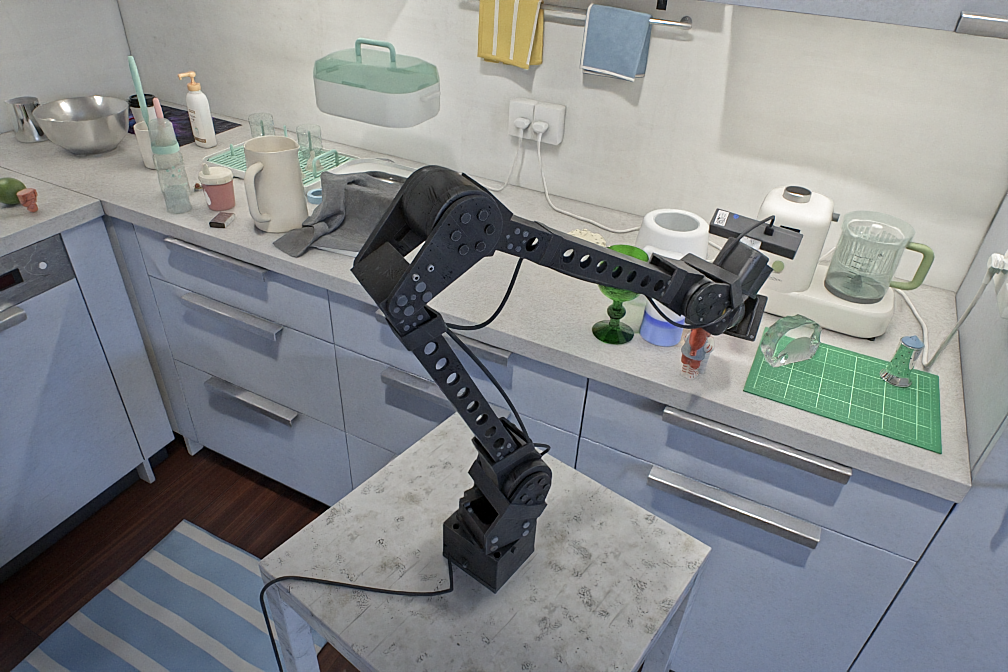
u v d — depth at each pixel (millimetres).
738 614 1361
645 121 1565
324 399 1650
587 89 1590
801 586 1247
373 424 1609
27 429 1650
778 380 1158
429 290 589
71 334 1680
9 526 1684
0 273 1486
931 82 1279
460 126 1799
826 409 1100
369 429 1626
